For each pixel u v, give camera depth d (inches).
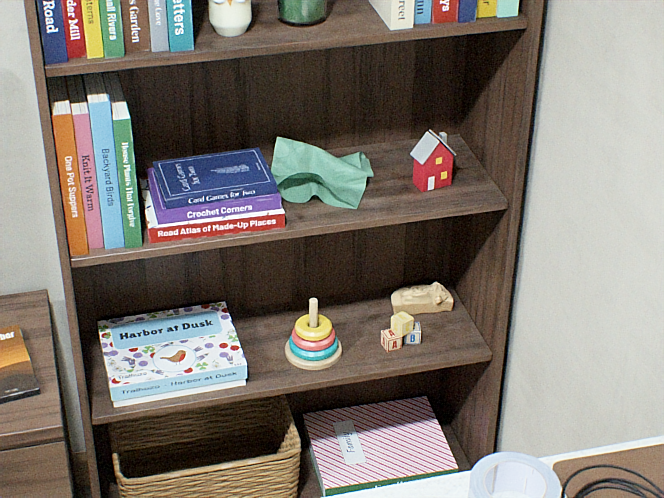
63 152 74.03
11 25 79.88
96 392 87.62
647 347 69.79
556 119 77.94
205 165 82.24
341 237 94.90
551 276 82.19
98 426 99.10
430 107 90.46
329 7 78.05
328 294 97.65
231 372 87.27
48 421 77.50
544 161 80.74
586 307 77.29
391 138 91.09
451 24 75.86
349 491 96.51
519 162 81.77
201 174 81.22
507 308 88.67
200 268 93.15
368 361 90.74
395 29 75.15
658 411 69.51
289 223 81.58
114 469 91.00
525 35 77.44
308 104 87.73
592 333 76.93
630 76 67.42
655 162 65.95
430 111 90.66
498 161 85.08
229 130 87.26
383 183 86.04
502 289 87.72
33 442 77.88
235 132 87.47
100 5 69.57
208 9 77.67
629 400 73.01
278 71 85.68
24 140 84.58
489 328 91.59
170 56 71.87
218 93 85.44
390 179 86.52
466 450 101.24
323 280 96.75
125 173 75.88
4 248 88.84
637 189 68.40
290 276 95.72
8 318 86.58
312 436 100.75
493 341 91.10
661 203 65.90
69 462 82.05
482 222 89.97
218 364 87.13
